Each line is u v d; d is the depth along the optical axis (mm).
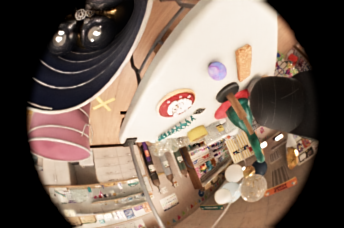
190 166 3547
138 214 1811
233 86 248
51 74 200
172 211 2353
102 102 1028
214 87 246
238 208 1674
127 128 270
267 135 6755
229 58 166
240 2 56
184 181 3311
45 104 165
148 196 257
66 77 271
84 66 351
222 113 427
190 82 199
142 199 2177
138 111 220
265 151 4597
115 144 2218
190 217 2327
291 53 1078
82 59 373
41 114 175
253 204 1428
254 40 126
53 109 193
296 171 1075
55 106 202
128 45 228
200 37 113
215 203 2668
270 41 126
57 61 231
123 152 2179
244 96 352
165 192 2688
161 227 202
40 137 143
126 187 2154
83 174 1603
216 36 115
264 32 104
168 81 176
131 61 569
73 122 328
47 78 179
